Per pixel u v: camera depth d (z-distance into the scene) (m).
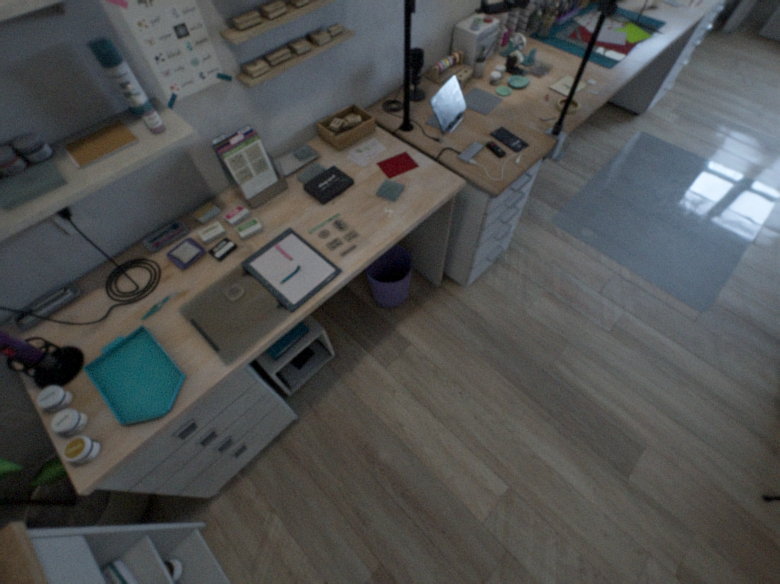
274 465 1.558
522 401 1.678
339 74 1.407
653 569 1.355
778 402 1.656
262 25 1.032
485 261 1.894
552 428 1.615
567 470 1.529
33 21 0.773
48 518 1.258
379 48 1.471
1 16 0.599
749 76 2.990
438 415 1.652
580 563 1.368
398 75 1.637
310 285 1.111
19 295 1.066
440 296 1.971
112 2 0.840
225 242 1.190
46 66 0.826
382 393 1.708
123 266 1.171
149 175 1.127
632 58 1.772
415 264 2.012
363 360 1.793
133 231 1.195
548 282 2.005
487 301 1.950
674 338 1.824
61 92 0.870
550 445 1.580
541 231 2.190
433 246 1.757
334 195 1.299
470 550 1.394
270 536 1.428
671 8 2.029
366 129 1.461
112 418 0.927
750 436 1.585
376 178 1.359
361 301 1.963
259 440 1.435
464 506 1.469
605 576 1.347
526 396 1.689
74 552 0.830
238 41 1.012
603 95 1.620
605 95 1.620
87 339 1.041
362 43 1.398
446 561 1.378
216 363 0.998
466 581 1.347
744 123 2.680
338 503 1.481
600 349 1.801
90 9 0.823
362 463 1.556
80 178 0.845
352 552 1.397
